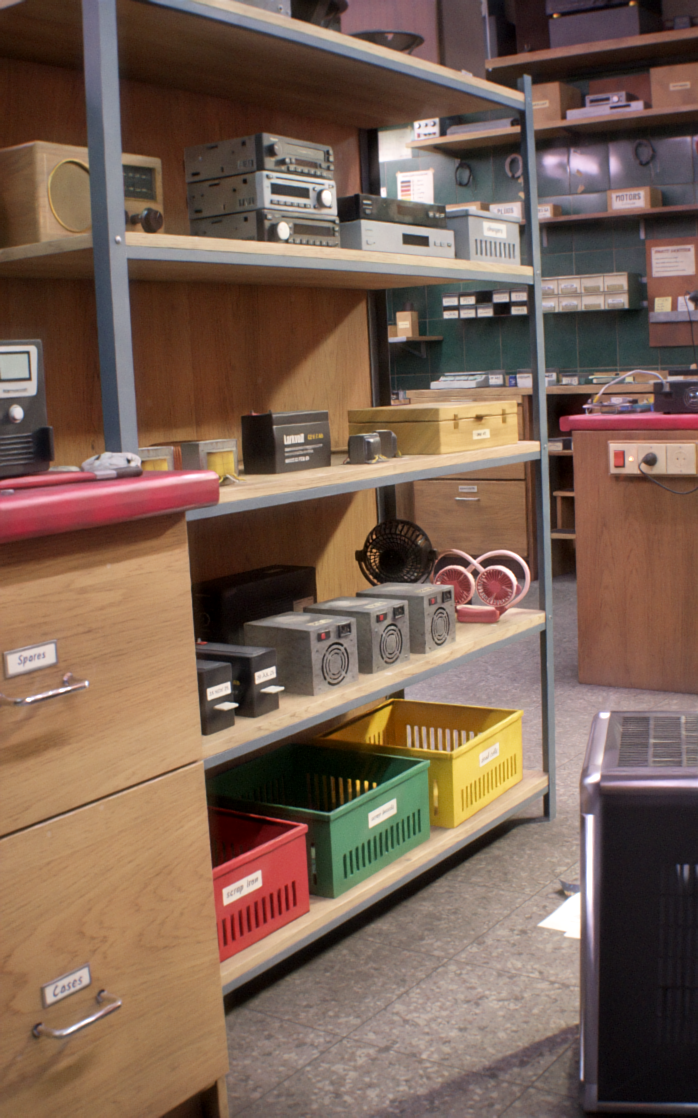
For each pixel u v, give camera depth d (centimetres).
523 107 251.2
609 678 384.4
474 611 259.8
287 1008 195.0
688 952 151.3
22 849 131.8
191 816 153.5
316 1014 192.7
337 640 210.9
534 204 255.6
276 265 189.4
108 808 142.0
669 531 367.1
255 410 250.0
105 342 163.9
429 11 235.7
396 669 222.5
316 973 206.8
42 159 176.9
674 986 152.2
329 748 247.8
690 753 157.2
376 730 276.7
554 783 273.4
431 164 627.6
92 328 213.9
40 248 168.6
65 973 137.1
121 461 150.1
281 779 249.9
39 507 127.7
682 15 545.1
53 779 135.2
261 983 204.0
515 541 580.2
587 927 153.6
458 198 622.3
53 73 203.0
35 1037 133.6
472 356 631.3
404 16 238.5
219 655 196.6
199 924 155.3
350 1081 172.5
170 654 149.5
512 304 595.9
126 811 144.4
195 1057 155.4
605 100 548.2
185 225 231.2
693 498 361.6
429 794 244.7
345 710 208.8
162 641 148.3
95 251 162.7
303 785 252.3
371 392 282.2
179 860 152.0
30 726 132.3
